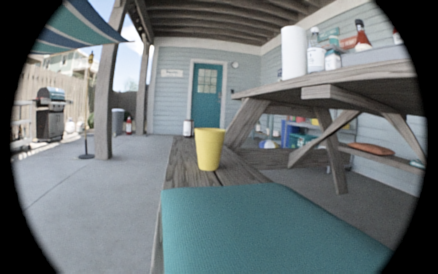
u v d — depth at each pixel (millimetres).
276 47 4336
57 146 2506
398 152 1360
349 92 451
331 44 1978
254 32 4213
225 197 266
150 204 1189
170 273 132
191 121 1208
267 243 159
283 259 134
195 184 448
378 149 917
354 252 119
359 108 540
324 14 2354
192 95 5137
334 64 499
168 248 167
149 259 664
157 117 4963
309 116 1254
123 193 1289
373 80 285
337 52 490
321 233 164
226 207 233
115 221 903
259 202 254
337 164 1338
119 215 977
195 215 213
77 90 5072
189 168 576
